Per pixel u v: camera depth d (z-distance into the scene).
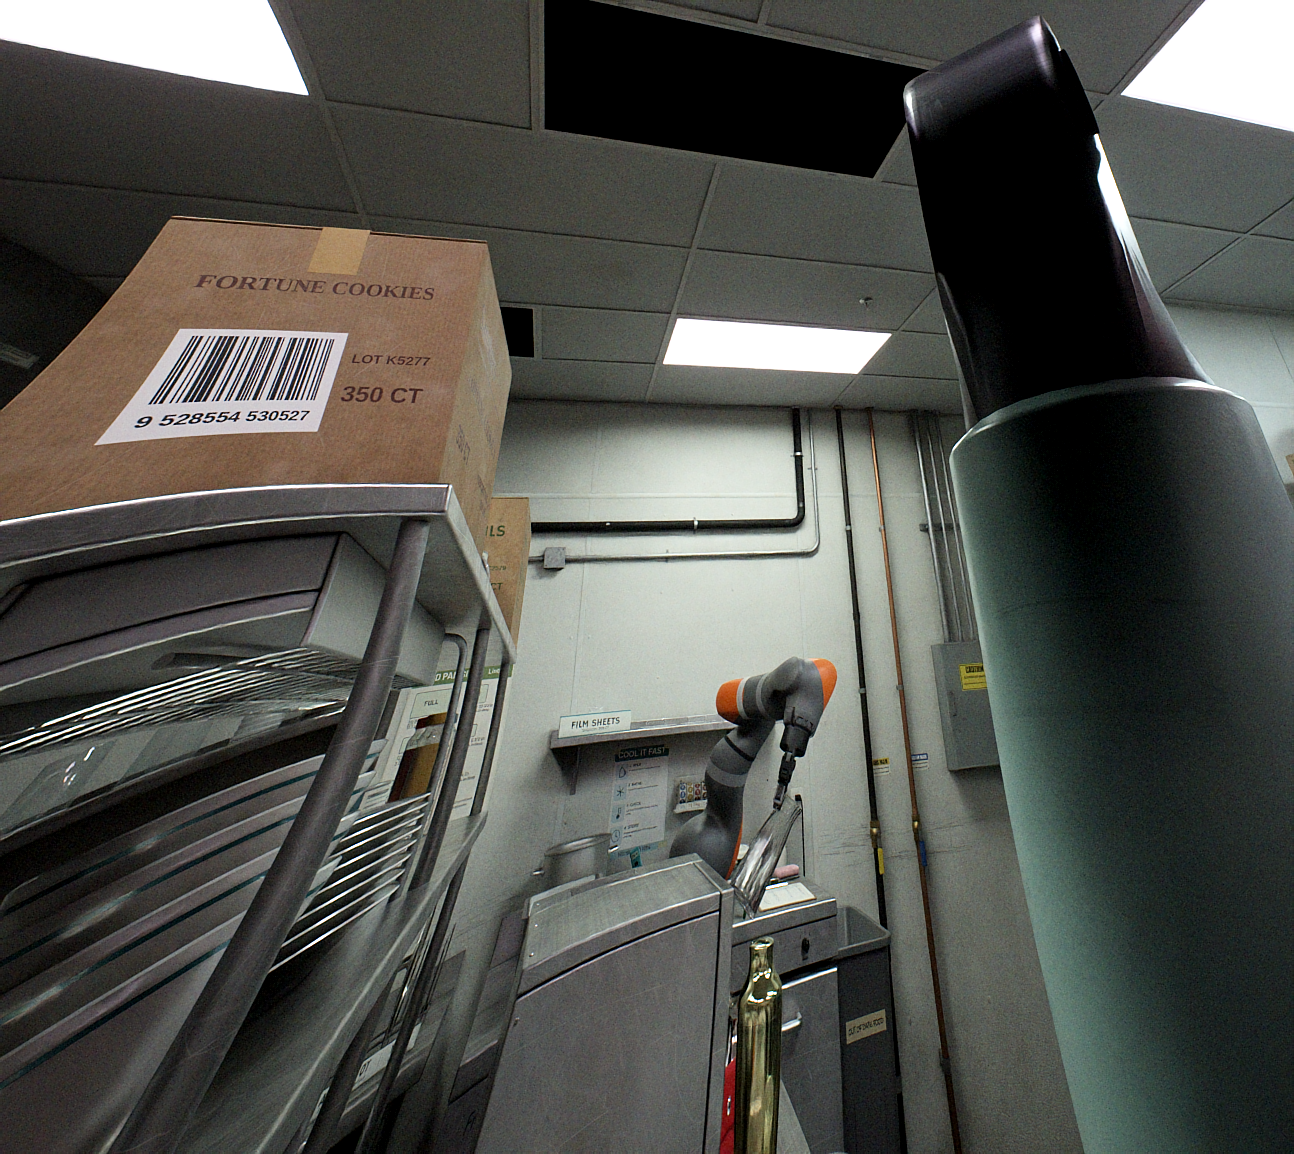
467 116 2.274
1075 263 0.077
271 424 0.695
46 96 2.145
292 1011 0.899
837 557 4.340
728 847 2.256
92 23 1.939
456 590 0.985
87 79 2.091
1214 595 0.058
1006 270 0.080
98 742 3.205
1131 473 0.063
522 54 2.083
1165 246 3.318
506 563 1.863
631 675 3.691
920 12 2.064
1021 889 3.774
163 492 0.654
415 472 0.707
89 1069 0.712
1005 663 0.065
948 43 2.171
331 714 3.082
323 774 0.563
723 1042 1.504
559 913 1.704
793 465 4.554
